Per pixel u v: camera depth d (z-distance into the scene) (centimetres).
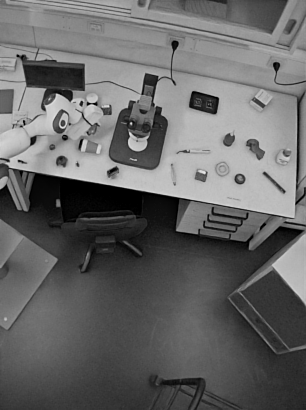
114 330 289.4
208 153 253.6
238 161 254.2
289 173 255.8
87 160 243.7
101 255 304.5
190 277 306.8
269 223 279.3
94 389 275.6
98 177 241.3
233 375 288.5
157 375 277.3
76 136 235.7
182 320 296.7
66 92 254.5
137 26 229.1
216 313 300.8
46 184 316.0
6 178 194.0
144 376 282.0
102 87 259.6
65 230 241.9
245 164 254.2
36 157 240.8
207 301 302.8
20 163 238.6
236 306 299.7
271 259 285.2
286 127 265.7
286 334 262.5
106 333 288.2
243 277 311.1
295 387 290.0
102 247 249.4
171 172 247.1
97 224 208.3
